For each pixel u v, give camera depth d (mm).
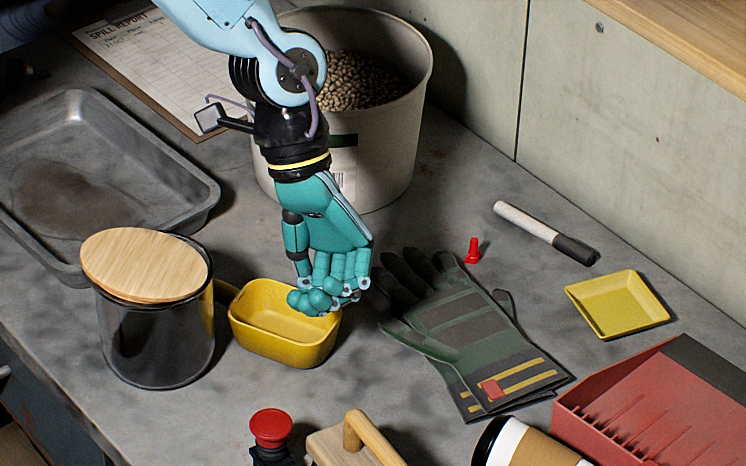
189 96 2067
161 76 2100
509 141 1986
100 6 2429
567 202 1930
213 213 1901
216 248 1854
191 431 1641
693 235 1787
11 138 1975
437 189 1943
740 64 1333
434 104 2079
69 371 1701
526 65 1902
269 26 1485
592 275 1833
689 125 1723
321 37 1962
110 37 2167
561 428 1627
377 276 1793
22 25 2390
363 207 1894
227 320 1766
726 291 1779
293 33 1500
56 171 1947
